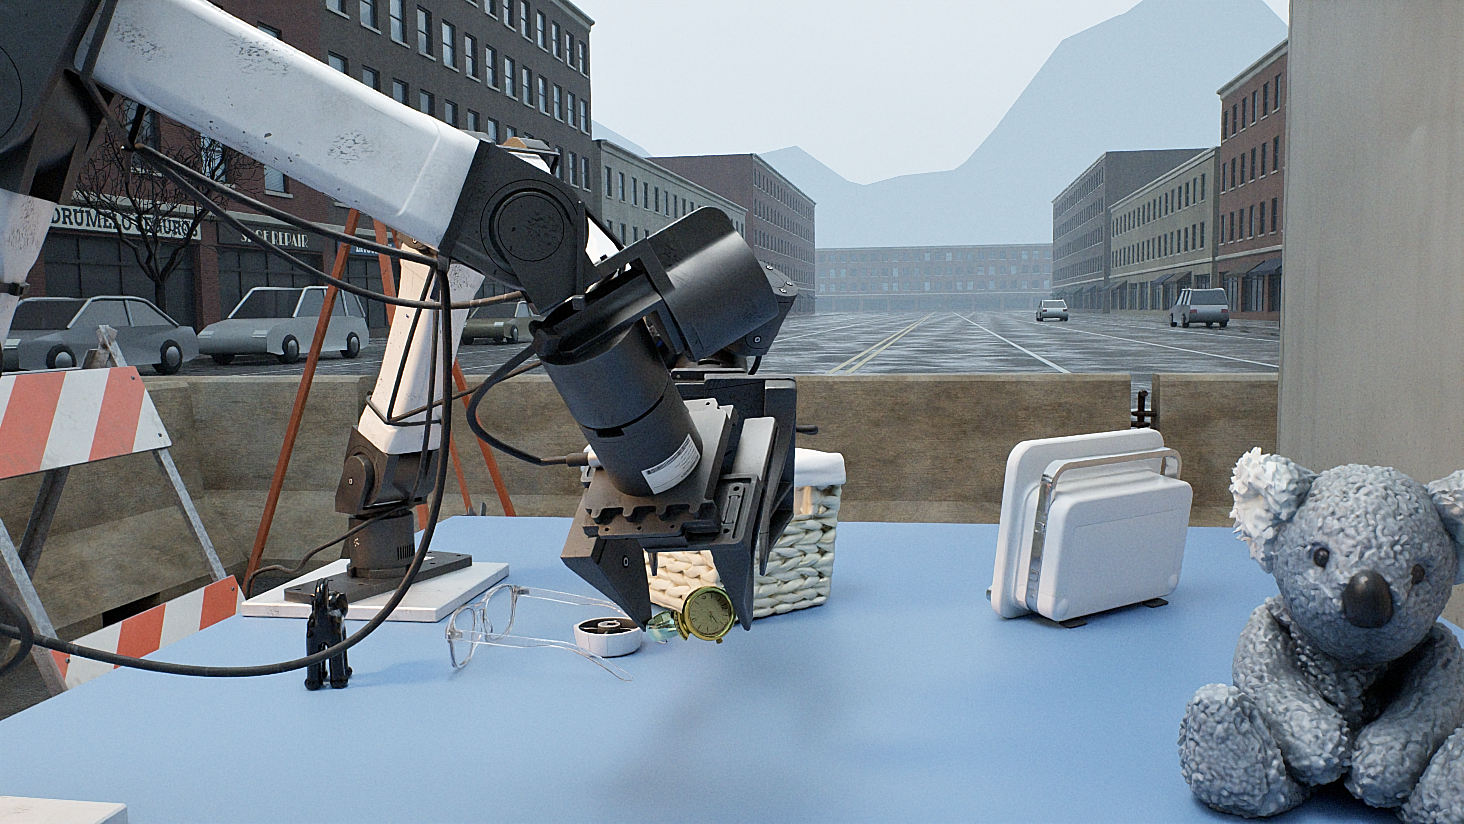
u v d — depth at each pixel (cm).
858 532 145.5
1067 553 99.1
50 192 57.0
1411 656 65.9
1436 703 62.7
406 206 55.8
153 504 448.4
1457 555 63.8
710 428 67.0
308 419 493.2
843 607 109.1
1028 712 80.2
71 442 236.8
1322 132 284.0
